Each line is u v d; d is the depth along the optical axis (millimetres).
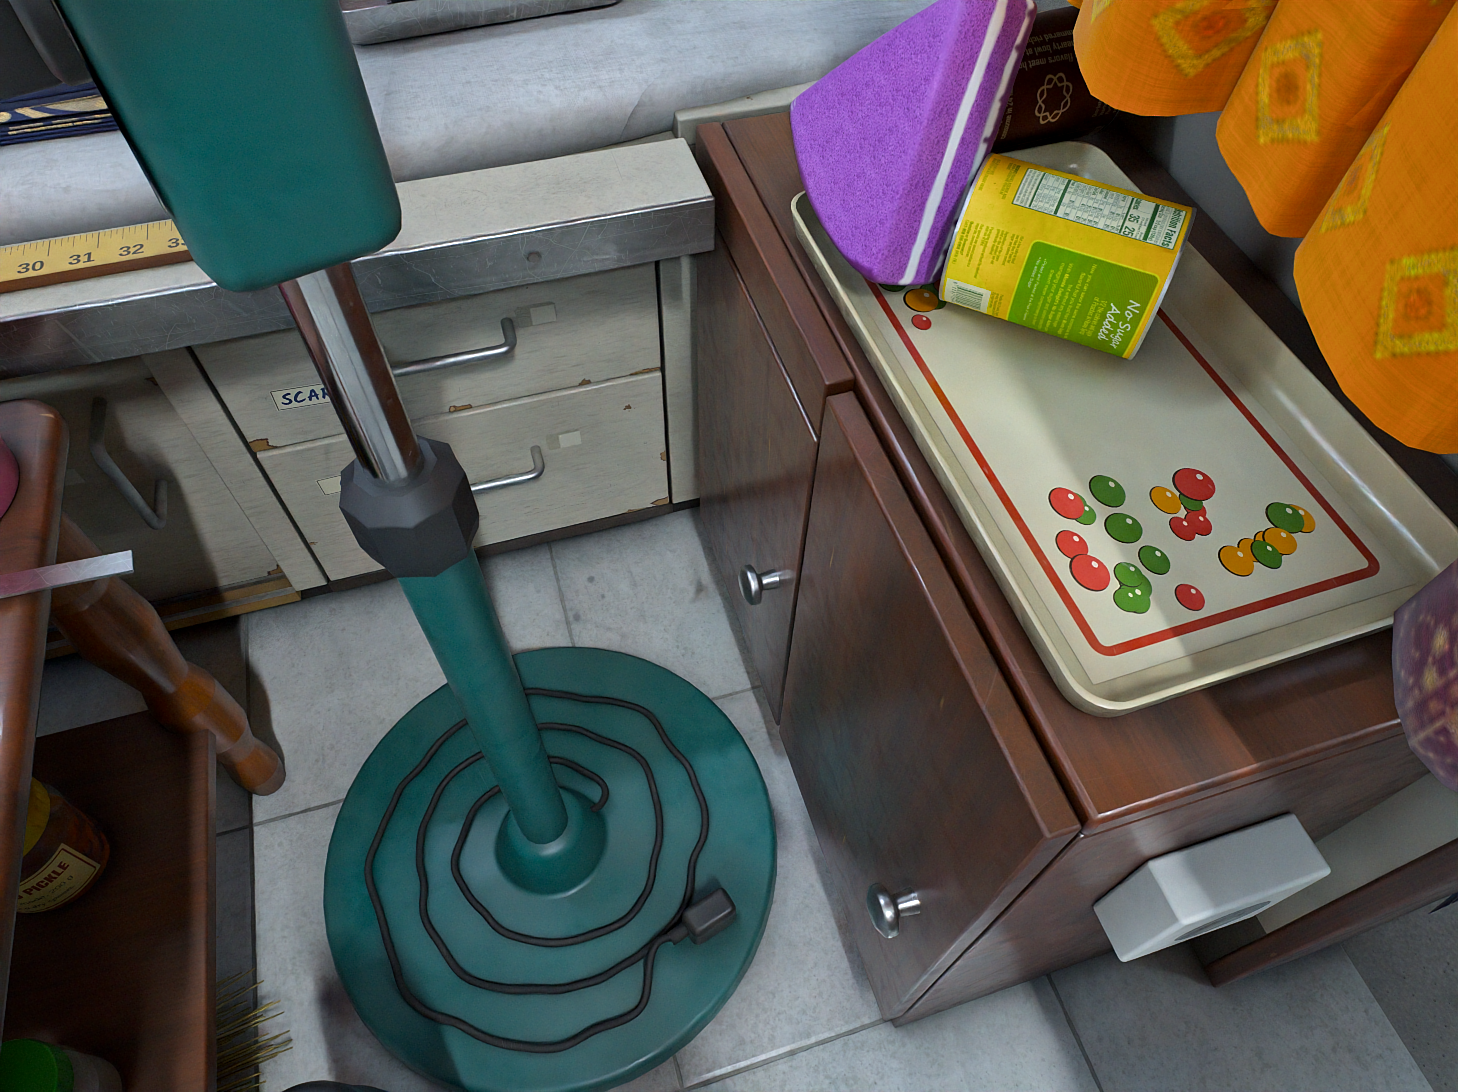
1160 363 495
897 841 553
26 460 499
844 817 666
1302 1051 746
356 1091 474
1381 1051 747
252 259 265
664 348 800
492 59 624
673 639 947
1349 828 589
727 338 667
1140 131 622
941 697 431
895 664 482
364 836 798
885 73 458
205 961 630
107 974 624
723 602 973
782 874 817
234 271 266
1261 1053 745
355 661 926
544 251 569
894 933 532
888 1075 731
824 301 523
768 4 676
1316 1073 737
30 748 420
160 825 680
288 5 226
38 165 547
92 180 543
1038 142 583
